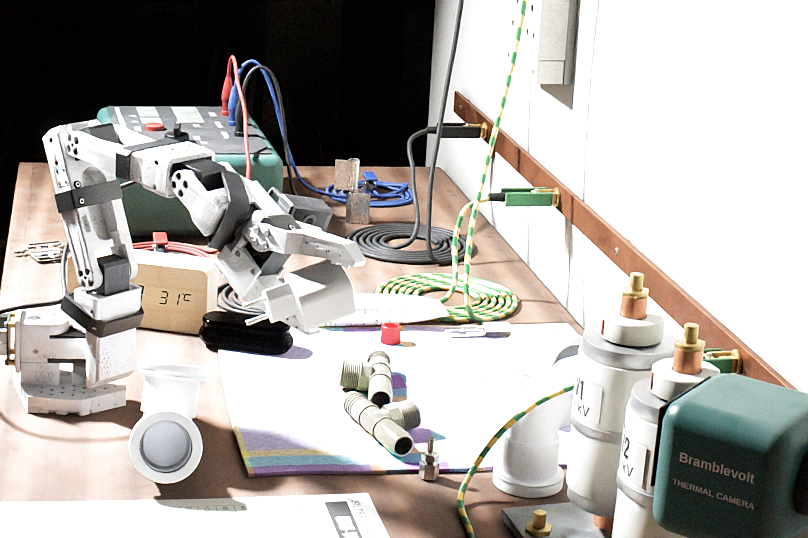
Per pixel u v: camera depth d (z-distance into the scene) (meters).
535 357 1.331
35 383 1.377
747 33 1.257
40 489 1.205
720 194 1.301
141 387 1.425
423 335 1.580
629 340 1.119
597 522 1.157
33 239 1.858
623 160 1.543
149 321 1.578
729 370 1.209
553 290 1.756
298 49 4.513
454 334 1.588
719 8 1.316
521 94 1.910
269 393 1.414
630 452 1.027
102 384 1.363
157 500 1.197
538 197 1.697
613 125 1.576
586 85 1.665
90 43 7.696
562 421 1.239
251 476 1.247
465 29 2.196
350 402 1.357
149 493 1.209
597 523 1.157
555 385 1.245
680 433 0.878
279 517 1.178
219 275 1.759
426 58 4.545
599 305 1.598
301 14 4.499
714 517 0.867
